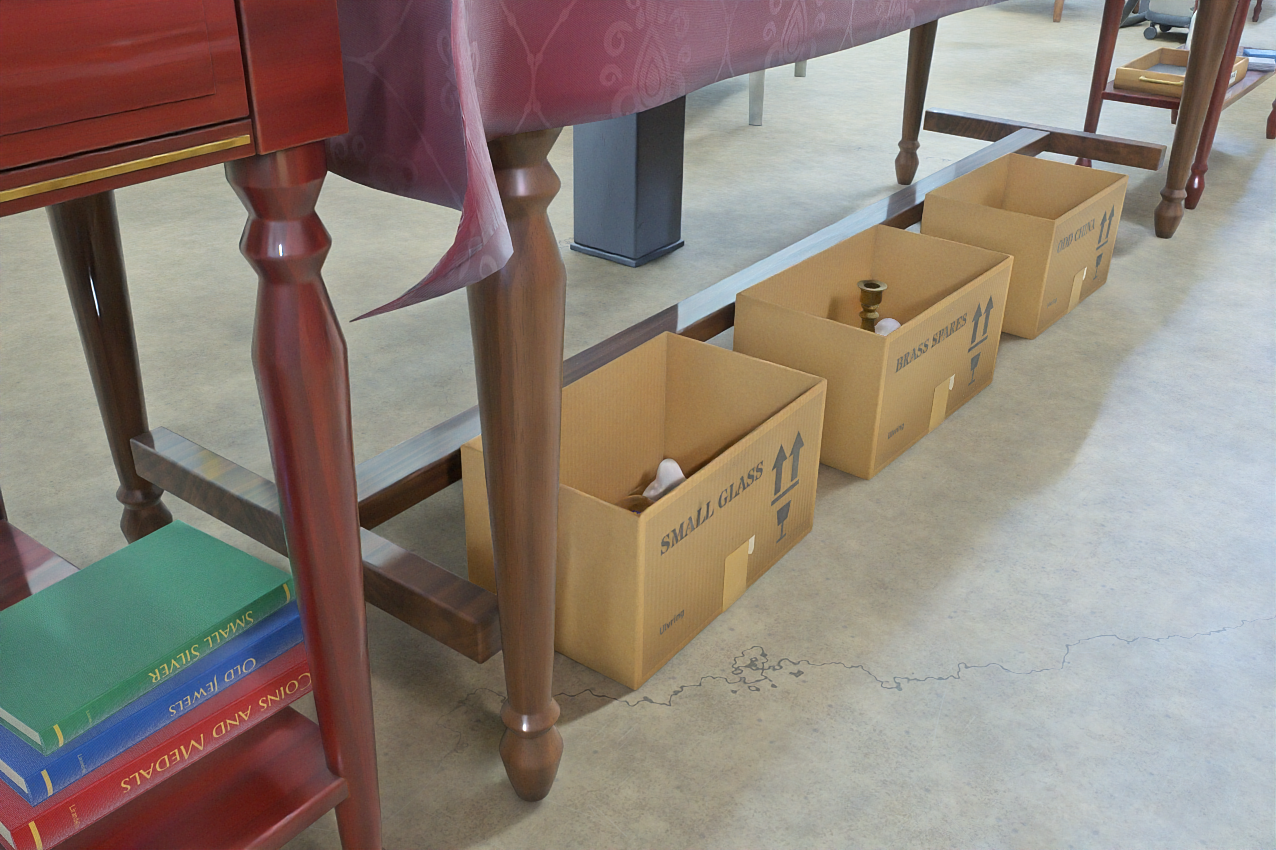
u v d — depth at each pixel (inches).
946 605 50.67
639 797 40.71
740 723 44.03
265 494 44.72
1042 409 67.12
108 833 29.39
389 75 27.55
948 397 65.10
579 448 53.00
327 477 26.80
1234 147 118.95
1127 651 48.10
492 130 27.26
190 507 56.66
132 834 29.37
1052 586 52.01
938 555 54.01
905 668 46.96
